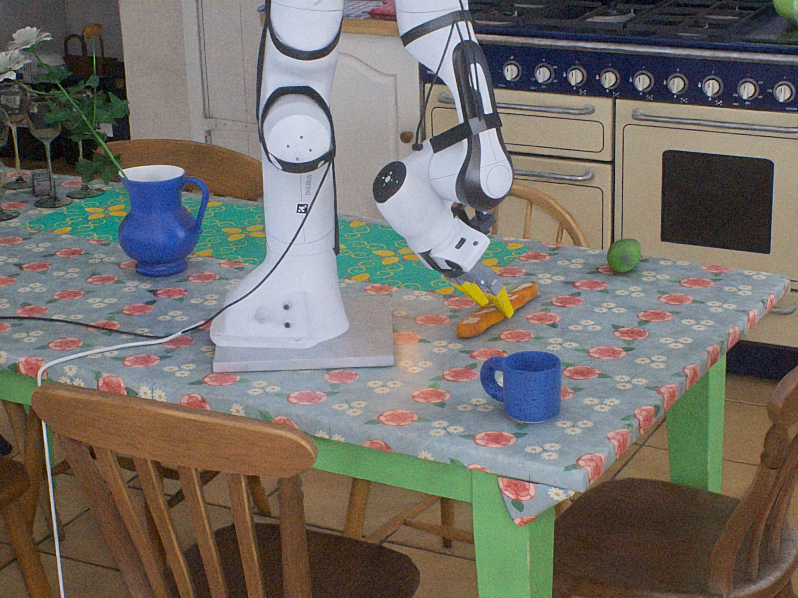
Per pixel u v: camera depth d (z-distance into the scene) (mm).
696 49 4239
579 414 2512
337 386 2639
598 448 2401
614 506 2931
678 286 3016
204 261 3226
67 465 3790
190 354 2784
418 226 2705
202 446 2311
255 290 2760
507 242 3277
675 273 3081
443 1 2620
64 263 3241
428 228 2714
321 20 2617
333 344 2757
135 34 6437
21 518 3076
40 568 3124
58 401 2412
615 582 2676
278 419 2564
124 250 3139
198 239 3163
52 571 3707
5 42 7105
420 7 2623
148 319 2942
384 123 4786
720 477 3197
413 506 3562
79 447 2478
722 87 4307
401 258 3205
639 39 4353
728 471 4064
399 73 4715
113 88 6973
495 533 2478
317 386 2642
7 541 3844
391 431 2476
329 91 2733
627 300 2957
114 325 2920
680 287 3011
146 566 2542
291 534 2362
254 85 6269
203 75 6356
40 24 7288
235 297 2774
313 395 2609
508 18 4548
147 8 6376
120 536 2549
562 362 2703
